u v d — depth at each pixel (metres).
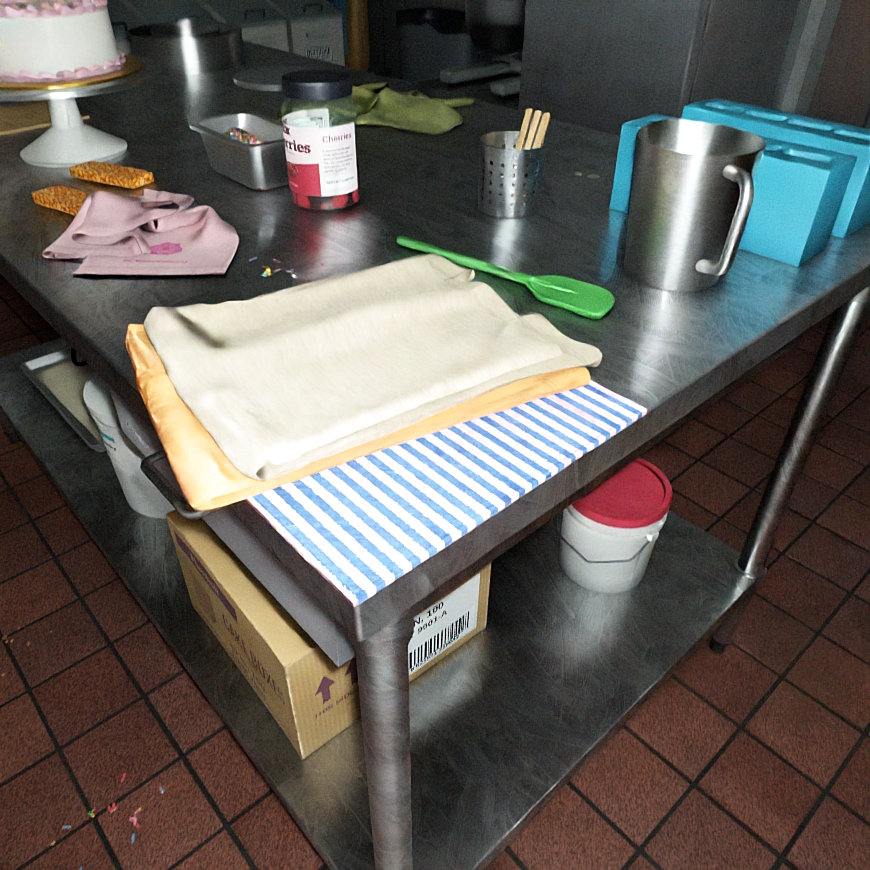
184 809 1.197
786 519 1.761
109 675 1.400
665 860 1.139
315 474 0.500
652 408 0.577
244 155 0.947
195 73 1.593
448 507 0.474
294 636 0.924
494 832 0.943
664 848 1.154
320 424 0.507
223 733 1.305
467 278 0.734
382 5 3.934
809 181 0.746
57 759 1.265
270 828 1.174
